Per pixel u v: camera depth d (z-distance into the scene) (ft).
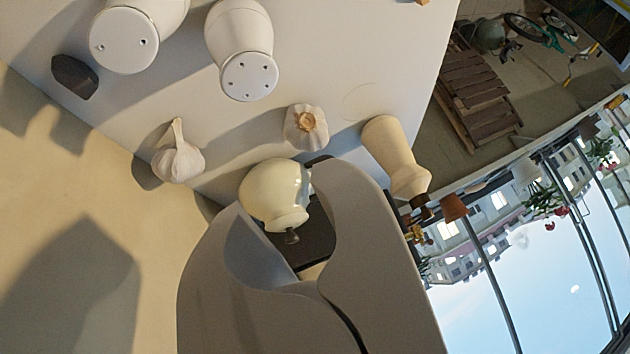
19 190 0.230
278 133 0.952
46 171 0.314
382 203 0.206
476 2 3.000
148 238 0.642
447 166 3.095
